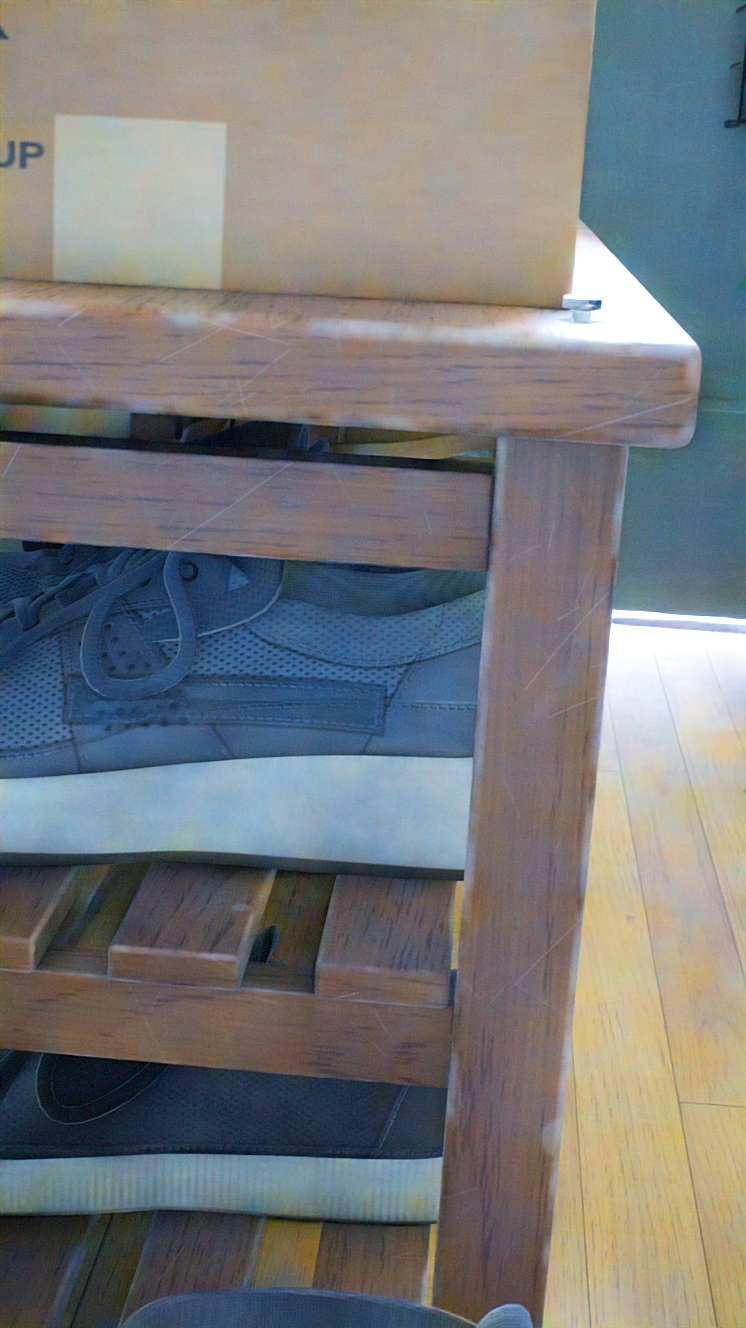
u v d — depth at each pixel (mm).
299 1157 659
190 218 515
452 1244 552
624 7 1855
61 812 588
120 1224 863
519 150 507
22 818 586
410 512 500
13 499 507
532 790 510
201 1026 548
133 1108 652
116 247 517
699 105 1876
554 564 492
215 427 1109
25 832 586
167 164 511
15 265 520
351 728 592
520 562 493
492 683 503
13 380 470
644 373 457
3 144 510
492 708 505
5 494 507
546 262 516
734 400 1952
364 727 592
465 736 593
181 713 591
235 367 464
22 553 751
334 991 537
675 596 2003
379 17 498
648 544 1989
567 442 483
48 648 595
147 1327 498
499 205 512
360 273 518
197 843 594
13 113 508
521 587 495
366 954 542
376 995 536
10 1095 657
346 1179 659
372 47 501
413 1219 665
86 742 590
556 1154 542
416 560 503
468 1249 553
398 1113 653
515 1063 534
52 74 505
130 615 593
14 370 469
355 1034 544
